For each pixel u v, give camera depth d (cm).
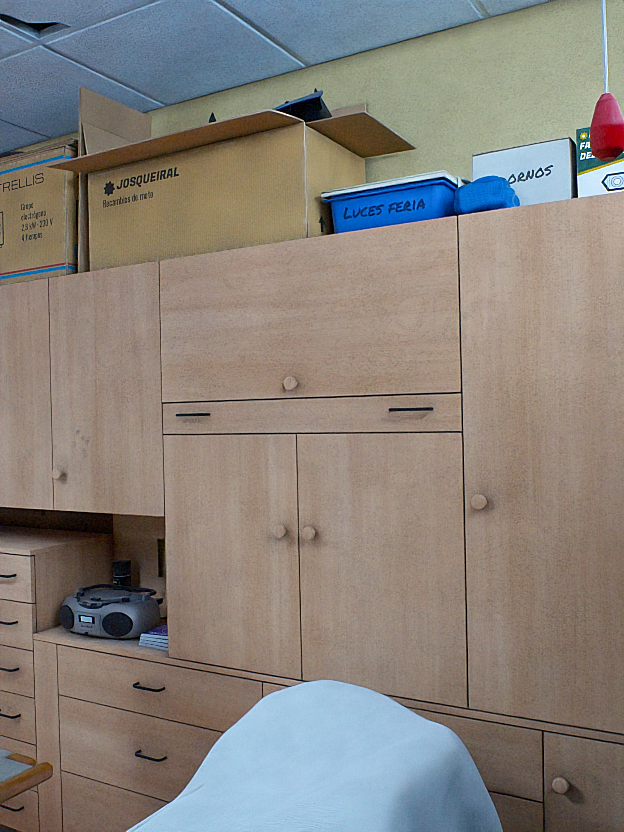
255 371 221.3
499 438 187.0
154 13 221.5
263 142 222.0
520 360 184.3
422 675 197.6
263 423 220.4
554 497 180.8
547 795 182.3
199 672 233.0
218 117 278.6
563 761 180.4
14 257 273.9
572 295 178.1
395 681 201.3
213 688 230.5
